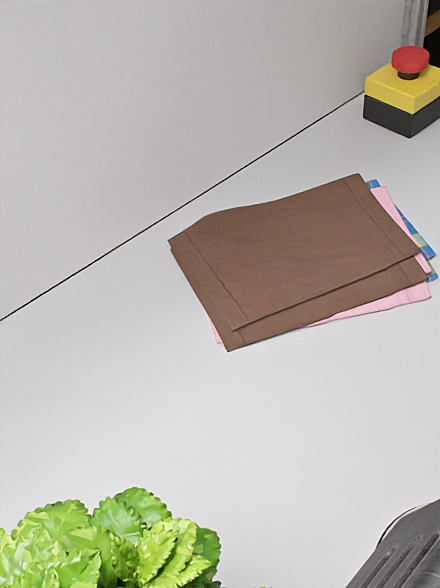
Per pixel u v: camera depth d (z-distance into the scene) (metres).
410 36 1.144
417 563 0.129
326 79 1.082
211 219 0.944
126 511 0.485
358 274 0.884
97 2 0.792
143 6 0.830
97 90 0.836
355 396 0.796
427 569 0.122
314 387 0.805
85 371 0.830
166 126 0.923
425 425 0.771
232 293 0.874
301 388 0.805
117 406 0.799
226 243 0.925
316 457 0.752
